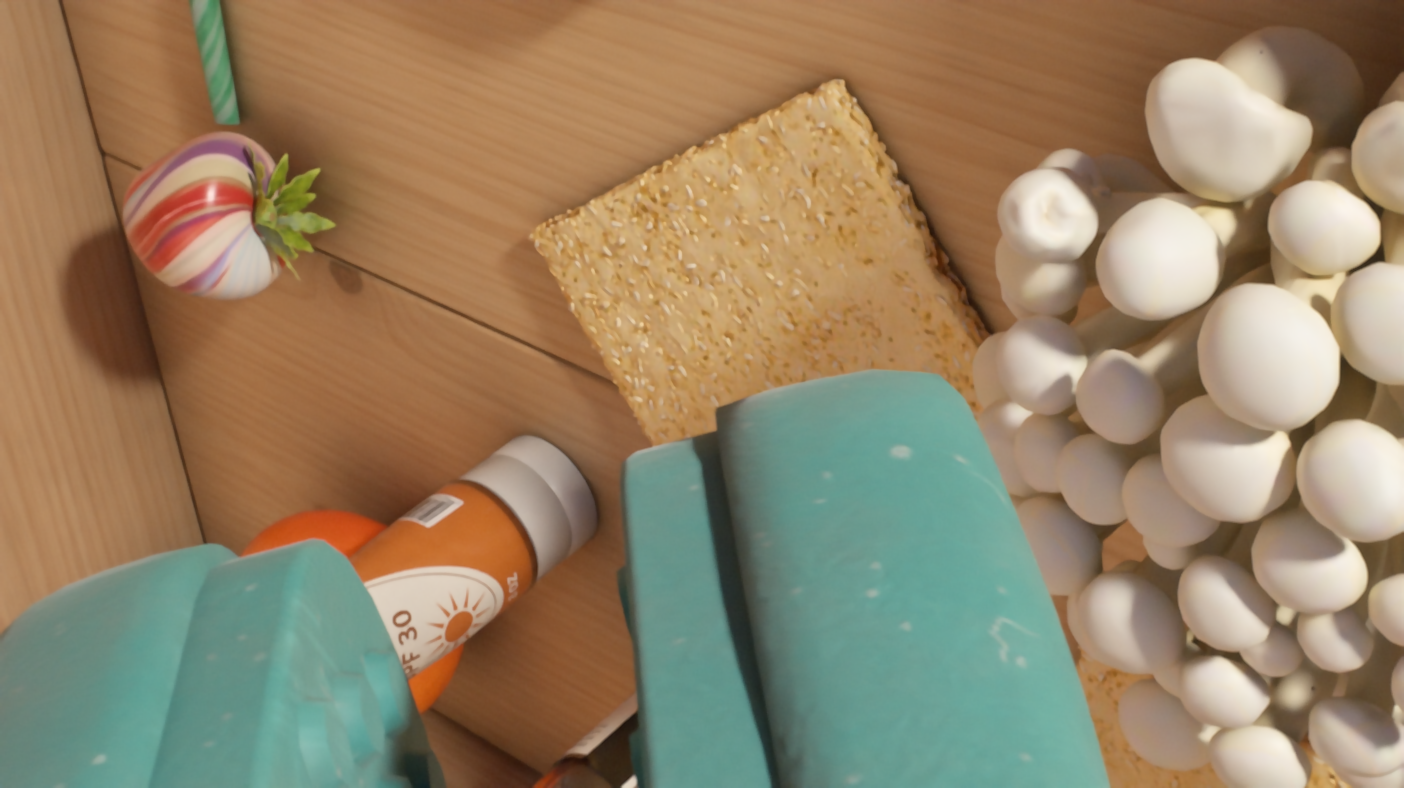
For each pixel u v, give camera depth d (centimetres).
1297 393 26.0
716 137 43.3
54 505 64.5
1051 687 5.2
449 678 58.5
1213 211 29.6
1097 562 32.3
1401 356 26.0
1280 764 31.5
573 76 45.6
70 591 6.6
